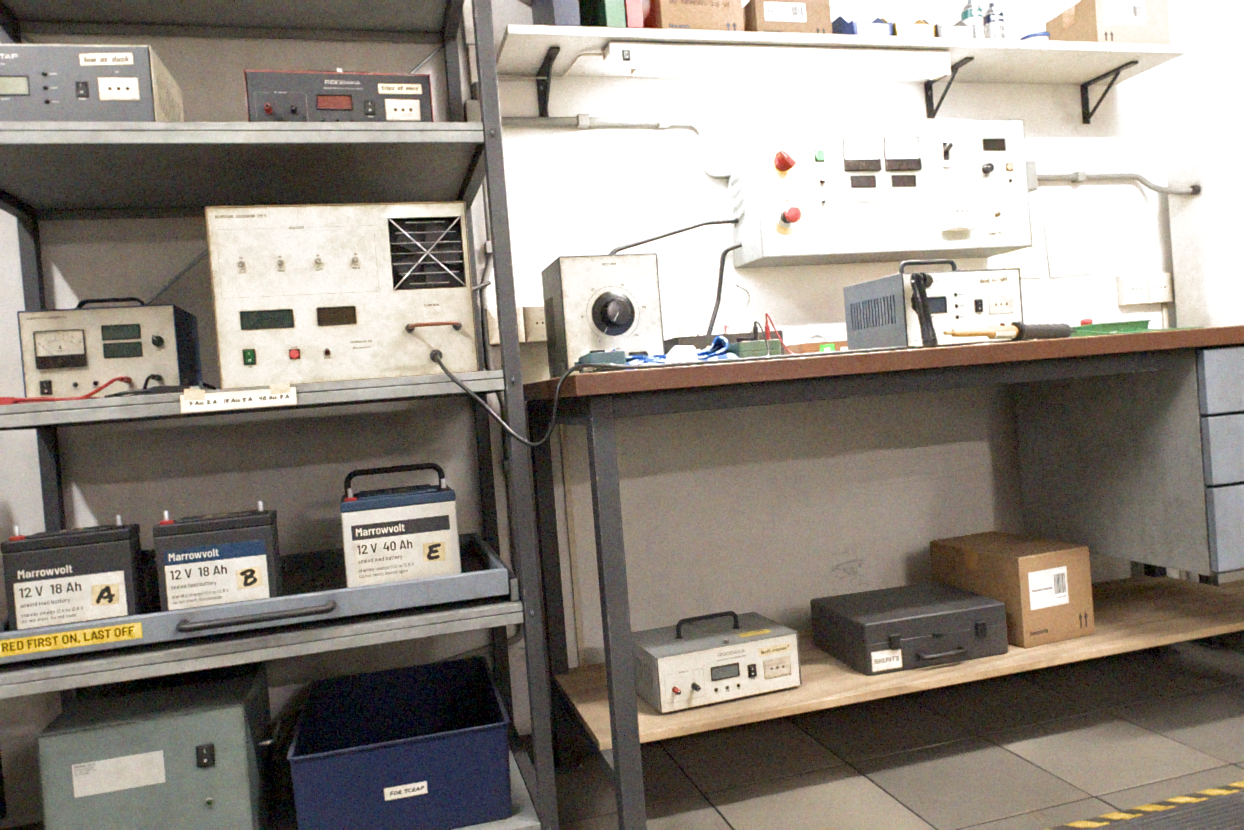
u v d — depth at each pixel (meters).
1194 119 2.639
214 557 1.506
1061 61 2.319
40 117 1.440
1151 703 2.177
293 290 1.507
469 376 1.526
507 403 1.541
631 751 1.493
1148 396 1.907
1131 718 2.097
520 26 1.871
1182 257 2.525
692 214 2.224
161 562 1.486
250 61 1.956
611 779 1.570
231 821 1.470
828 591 2.319
